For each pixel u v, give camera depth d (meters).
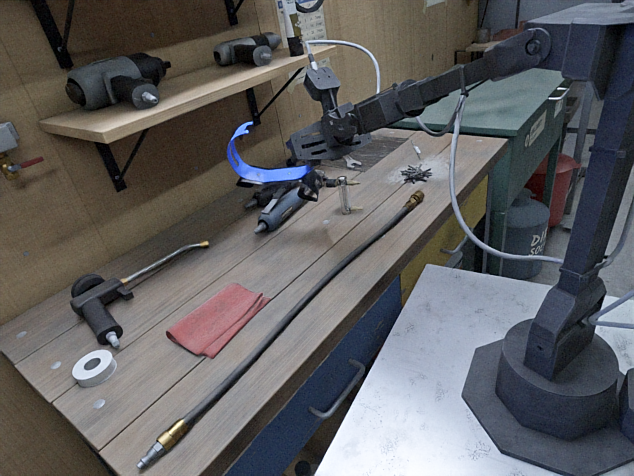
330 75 0.685
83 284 0.763
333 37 1.345
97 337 0.682
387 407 0.575
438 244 1.021
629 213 0.402
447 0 1.895
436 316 0.704
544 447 0.492
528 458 0.484
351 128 0.611
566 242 2.221
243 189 1.149
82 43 0.790
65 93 0.787
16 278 0.794
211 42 1.004
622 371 0.570
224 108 1.077
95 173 0.863
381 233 0.851
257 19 1.097
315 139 0.695
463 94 0.430
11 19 0.700
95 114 0.739
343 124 0.622
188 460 0.508
